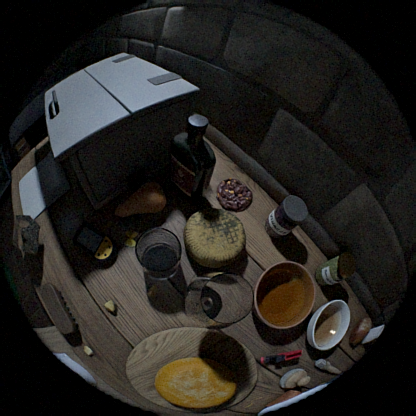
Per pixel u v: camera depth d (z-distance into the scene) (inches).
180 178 17.79
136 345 12.89
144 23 17.04
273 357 12.86
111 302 13.77
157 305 15.05
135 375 10.51
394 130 7.37
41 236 15.12
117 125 12.36
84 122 11.56
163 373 9.71
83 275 14.76
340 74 8.81
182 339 13.19
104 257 15.24
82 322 12.58
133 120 13.38
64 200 17.53
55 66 32.42
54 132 10.81
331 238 18.28
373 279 14.79
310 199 18.04
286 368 13.15
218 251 15.63
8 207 43.50
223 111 19.94
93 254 15.13
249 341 14.58
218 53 15.33
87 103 12.64
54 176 18.04
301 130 14.76
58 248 15.19
